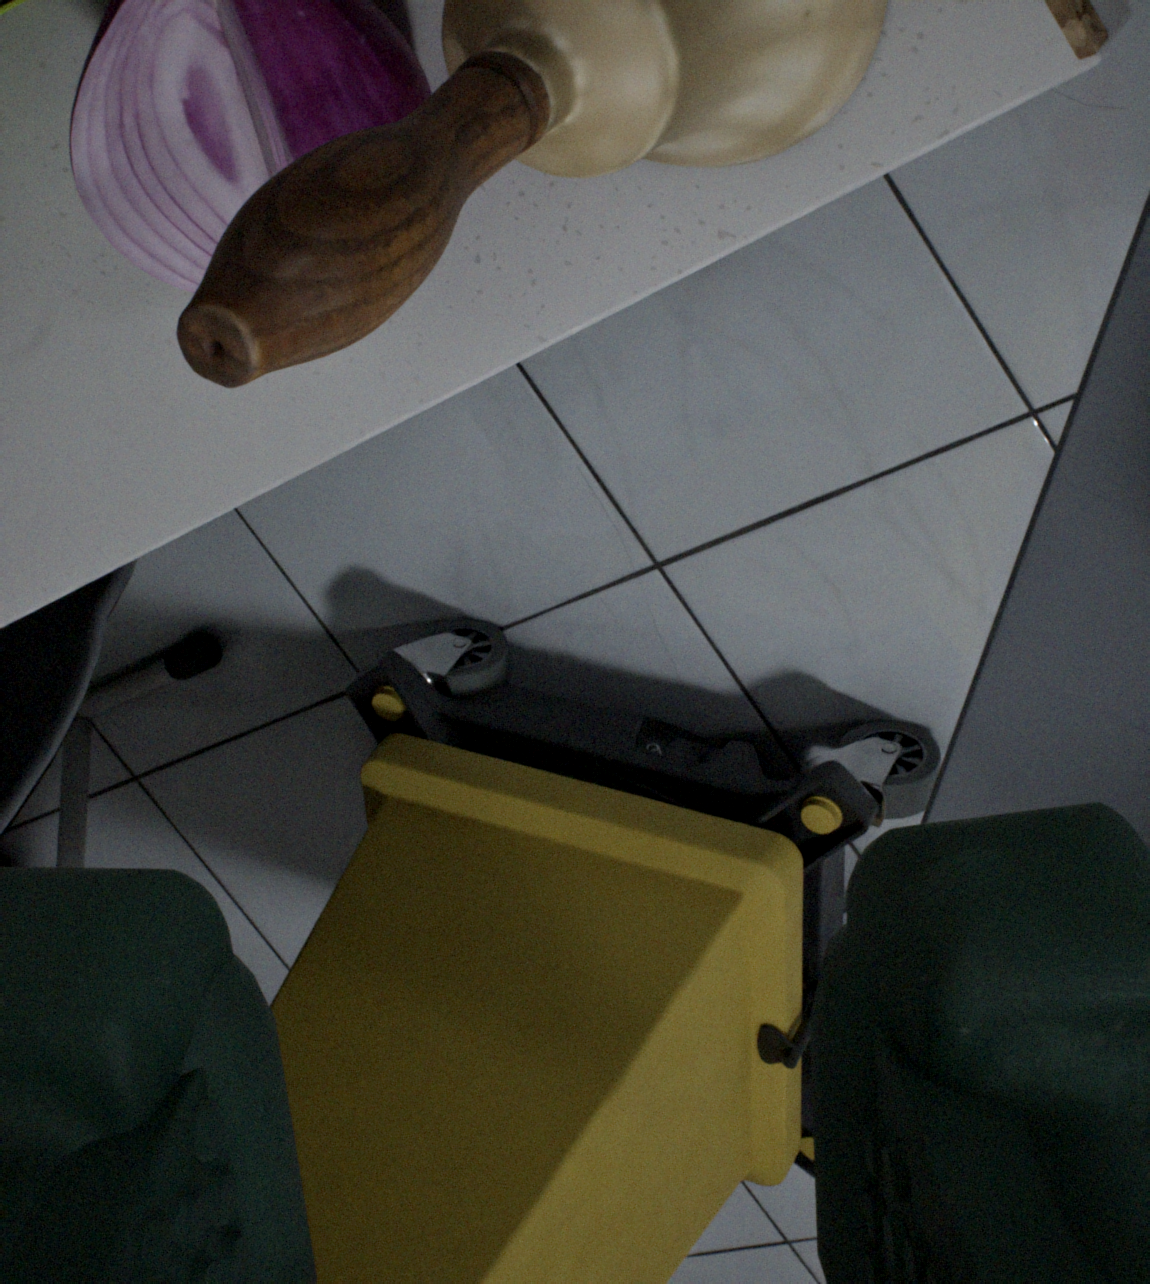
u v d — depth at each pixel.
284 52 0.402
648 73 0.368
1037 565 0.491
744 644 1.514
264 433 0.530
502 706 1.551
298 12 0.405
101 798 1.928
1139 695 0.499
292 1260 0.120
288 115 0.401
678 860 1.439
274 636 1.714
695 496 1.460
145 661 1.797
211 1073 0.112
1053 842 0.111
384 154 0.320
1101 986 0.105
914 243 1.286
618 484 1.482
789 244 1.322
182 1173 0.109
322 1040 1.368
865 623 1.459
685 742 1.525
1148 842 0.522
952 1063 0.106
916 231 1.281
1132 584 0.483
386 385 0.505
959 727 0.527
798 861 1.435
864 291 1.319
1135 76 1.175
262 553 1.667
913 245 1.287
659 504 1.477
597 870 1.452
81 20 0.483
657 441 1.448
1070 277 1.256
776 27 0.390
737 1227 1.886
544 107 0.358
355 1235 1.262
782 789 1.454
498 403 1.487
